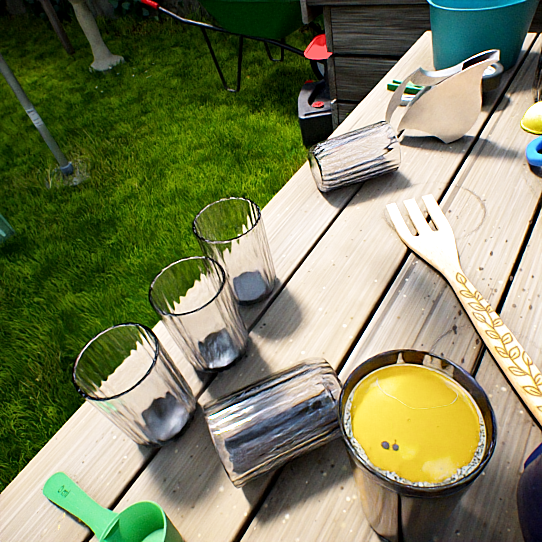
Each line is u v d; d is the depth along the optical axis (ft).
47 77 12.164
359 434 0.677
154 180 7.299
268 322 1.423
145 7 13.945
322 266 1.548
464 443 0.637
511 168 1.711
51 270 6.061
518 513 0.905
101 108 9.753
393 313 1.353
